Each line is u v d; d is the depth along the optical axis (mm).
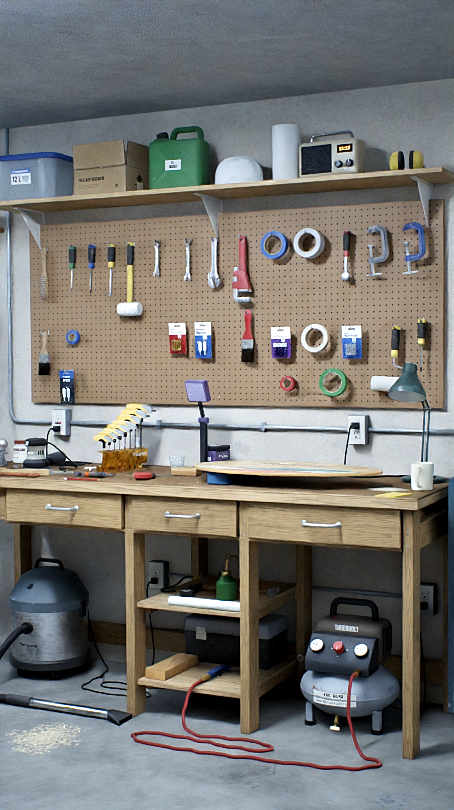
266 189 4452
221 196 4641
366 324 4457
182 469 4483
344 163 4298
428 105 4339
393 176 4145
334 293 4509
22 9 3409
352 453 4531
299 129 4427
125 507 4254
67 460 5125
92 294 5001
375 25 3597
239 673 4363
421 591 4377
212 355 4757
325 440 4579
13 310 5220
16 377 5228
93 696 4539
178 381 4832
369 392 4463
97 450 5053
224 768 3740
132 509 4220
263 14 3474
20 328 5207
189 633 4543
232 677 4310
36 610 4721
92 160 4711
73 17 3493
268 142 4633
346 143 4290
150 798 3491
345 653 4066
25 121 5036
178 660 4415
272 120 4621
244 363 4694
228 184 4411
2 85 4364
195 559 4750
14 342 5225
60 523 4363
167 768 3744
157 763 3790
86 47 3834
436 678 4371
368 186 4389
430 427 4388
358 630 4135
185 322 4806
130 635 4268
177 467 4525
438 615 4405
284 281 4601
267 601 4297
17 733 4100
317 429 4568
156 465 4907
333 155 4321
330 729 4123
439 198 4335
